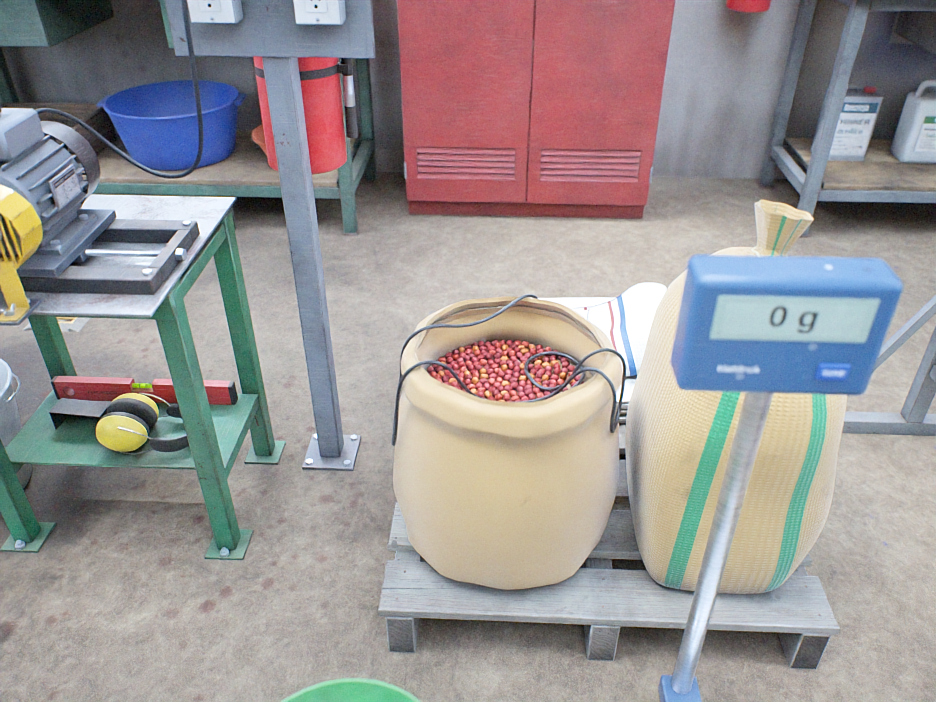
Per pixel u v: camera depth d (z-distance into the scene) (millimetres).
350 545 1617
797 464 1189
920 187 2702
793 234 1205
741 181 3252
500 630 1448
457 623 1460
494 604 1352
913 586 1531
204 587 1528
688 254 2704
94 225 1331
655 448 1270
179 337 1299
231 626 1455
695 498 1247
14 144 1167
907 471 1802
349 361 2168
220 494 1507
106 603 1497
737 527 1263
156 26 3042
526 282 2539
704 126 3166
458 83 2652
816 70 3022
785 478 1204
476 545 1267
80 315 1184
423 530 1327
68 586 1530
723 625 1323
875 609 1487
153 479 1779
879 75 3022
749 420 950
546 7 2503
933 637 1436
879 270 834
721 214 2979
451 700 1332
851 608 1489
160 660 1396
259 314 2374
